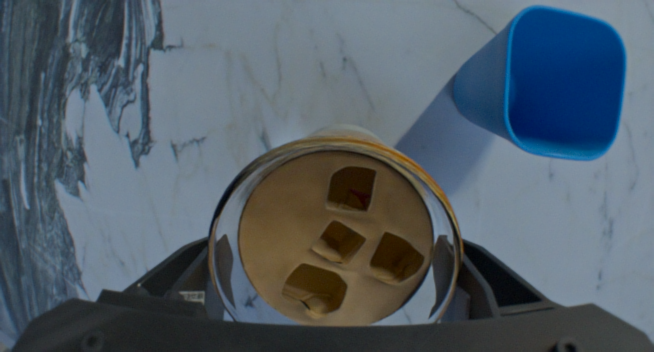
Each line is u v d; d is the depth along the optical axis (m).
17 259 0.295
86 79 0.243
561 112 0.155
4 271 0.304
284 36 0.220
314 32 0.218
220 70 0.230
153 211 0.257
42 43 0.242
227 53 0.227
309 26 0.217
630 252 0.216
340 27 0.215
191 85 0.234
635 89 0.193
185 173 0.248
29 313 0.311
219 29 0.224
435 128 0.220
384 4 0.208
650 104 0.193
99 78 0.242
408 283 0.111
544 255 0.227
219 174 0.244
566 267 0.226
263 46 0.223
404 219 0.108
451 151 0.222
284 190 0.111
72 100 0.249
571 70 0.144
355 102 0.223
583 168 0.211
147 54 0.233
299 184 0.110
